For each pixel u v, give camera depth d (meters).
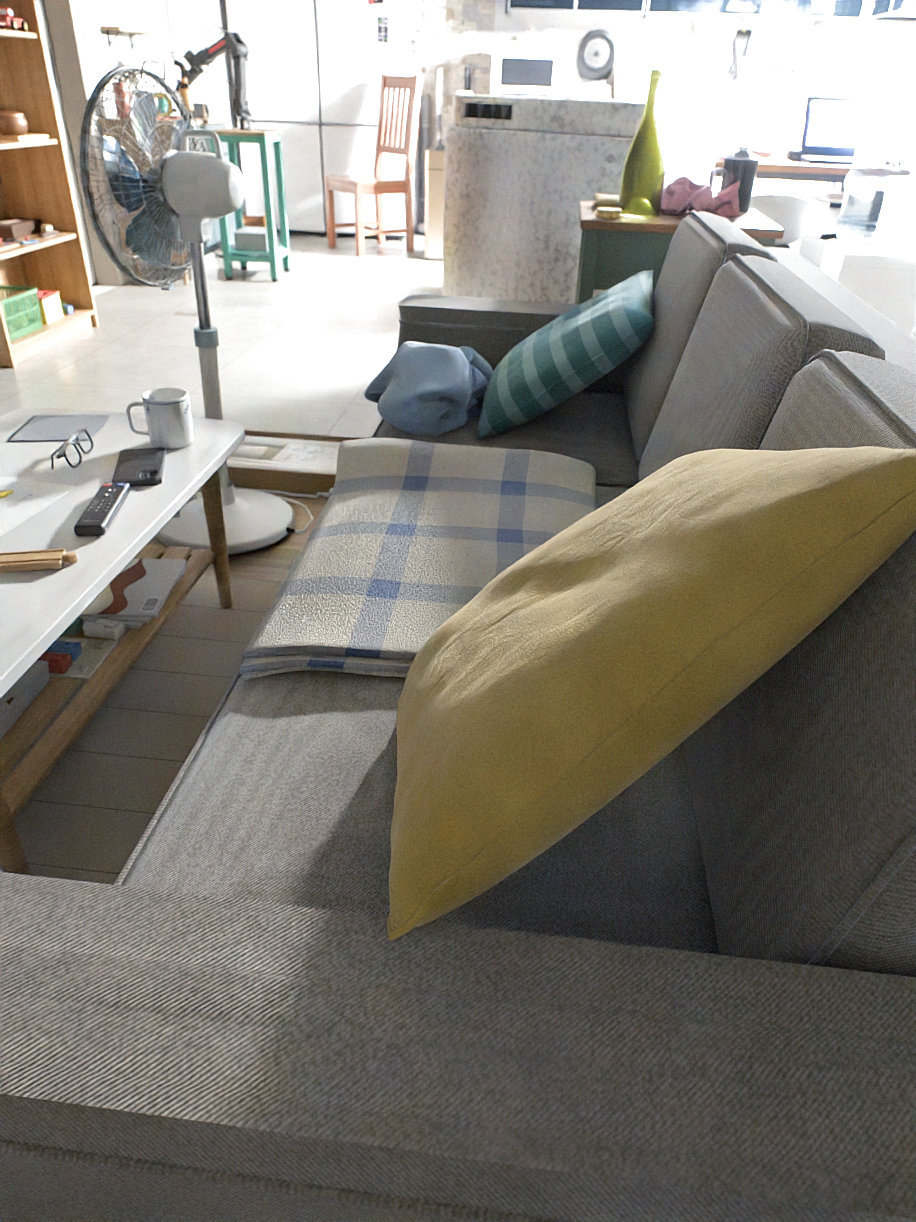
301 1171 0.395
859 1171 0.380
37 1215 0.448
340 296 4.578
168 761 1.416
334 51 5.647
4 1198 0.442
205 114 4.661
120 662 1.416
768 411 0.858
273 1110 0.394
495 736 0.491
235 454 2.463
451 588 1.061
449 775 0.494
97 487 1.393
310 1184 0.398
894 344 1.023
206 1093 0.400
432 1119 0.393
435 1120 0.393
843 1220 0.369
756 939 0.550
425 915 0.469
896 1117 0.401
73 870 1.216
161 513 1.319
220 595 1.812
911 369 0.929
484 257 2.901
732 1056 0.422
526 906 0.670
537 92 5.795
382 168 5.987
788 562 0.469
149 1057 0.414
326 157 5.990
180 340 3.709
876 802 0.466
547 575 0.655
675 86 6.068
